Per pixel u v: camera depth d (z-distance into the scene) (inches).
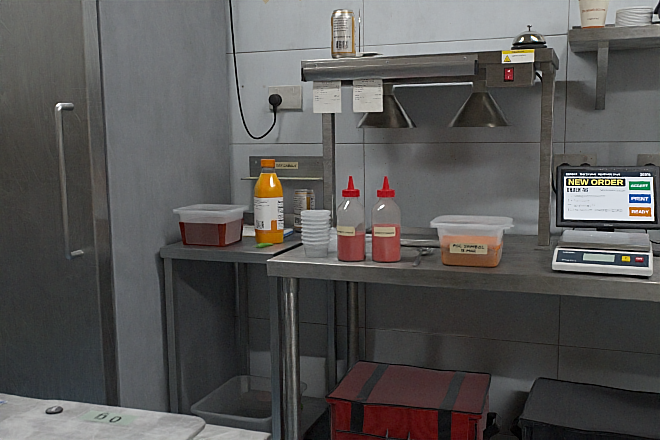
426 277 63.68
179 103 81.91
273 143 92.70
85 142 67.71
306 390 95.64
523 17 80.00
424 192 86.51
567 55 78.96
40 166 69.95
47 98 68.59
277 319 74.38
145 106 75.71
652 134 76.96
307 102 90.29
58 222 70.06
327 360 93.97
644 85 76.61
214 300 91.16
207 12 87.17
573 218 73.09
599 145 78.93
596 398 73.14
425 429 71.04
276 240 78.52
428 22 83.75
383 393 75.22
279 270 68.72
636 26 66.19
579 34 67.97
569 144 80.01
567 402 71.97
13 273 72.91
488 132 82.93
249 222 94.76
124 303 73.39
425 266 64.85
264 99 92.31
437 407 71.08
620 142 78.16
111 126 70.46
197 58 85.31
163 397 80.82
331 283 90.52
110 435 27.80
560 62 79.24
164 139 79.27
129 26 72.67
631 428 65.81
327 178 81.30
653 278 58.57
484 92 73.87
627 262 59.28
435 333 88.35
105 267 70.31
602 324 81.26
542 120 72.34
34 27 68.05
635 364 80.60
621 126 77.92
